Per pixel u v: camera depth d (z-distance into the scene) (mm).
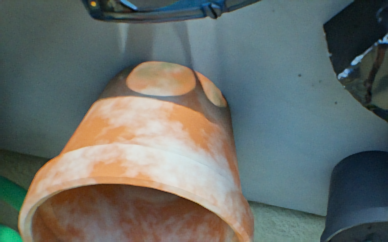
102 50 365
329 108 400
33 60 374
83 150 291
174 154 293
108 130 311
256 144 435
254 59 366
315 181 470
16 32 356
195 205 412
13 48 367
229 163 339
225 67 373
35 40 361
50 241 353
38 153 454
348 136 423
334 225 398
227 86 386
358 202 399
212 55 365
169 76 357
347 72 306
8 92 399
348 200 406
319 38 351
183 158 294
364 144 430
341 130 418
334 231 395
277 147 436
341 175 432
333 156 443
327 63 367
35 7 340
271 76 378
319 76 376
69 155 294
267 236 504
